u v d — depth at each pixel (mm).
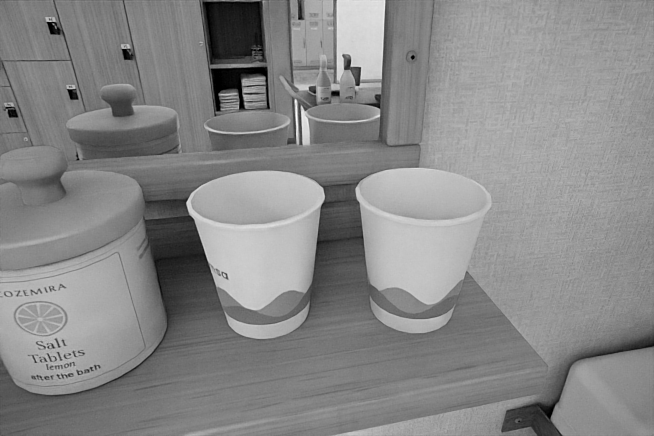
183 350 237
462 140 345
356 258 321
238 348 239
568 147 371
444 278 228
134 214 205
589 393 447
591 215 413
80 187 215
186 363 229
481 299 277
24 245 170
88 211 192
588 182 393
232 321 246
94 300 196
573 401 472
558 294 455
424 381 218
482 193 237
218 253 215
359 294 282
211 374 222
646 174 404
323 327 254
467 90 326
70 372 204
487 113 339
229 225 200
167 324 256
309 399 208
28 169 184
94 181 222
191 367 226
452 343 242
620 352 482
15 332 190
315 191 245
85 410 203
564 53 330
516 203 386
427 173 266
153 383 217
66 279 185
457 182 257
